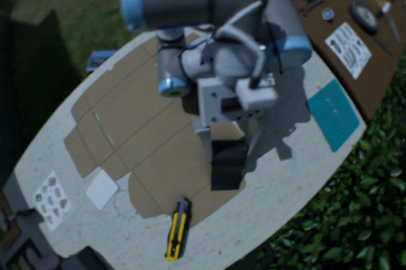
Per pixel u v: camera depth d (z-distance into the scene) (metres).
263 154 0.426
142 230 0.401
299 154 0.426
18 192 0.401
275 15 0.209
